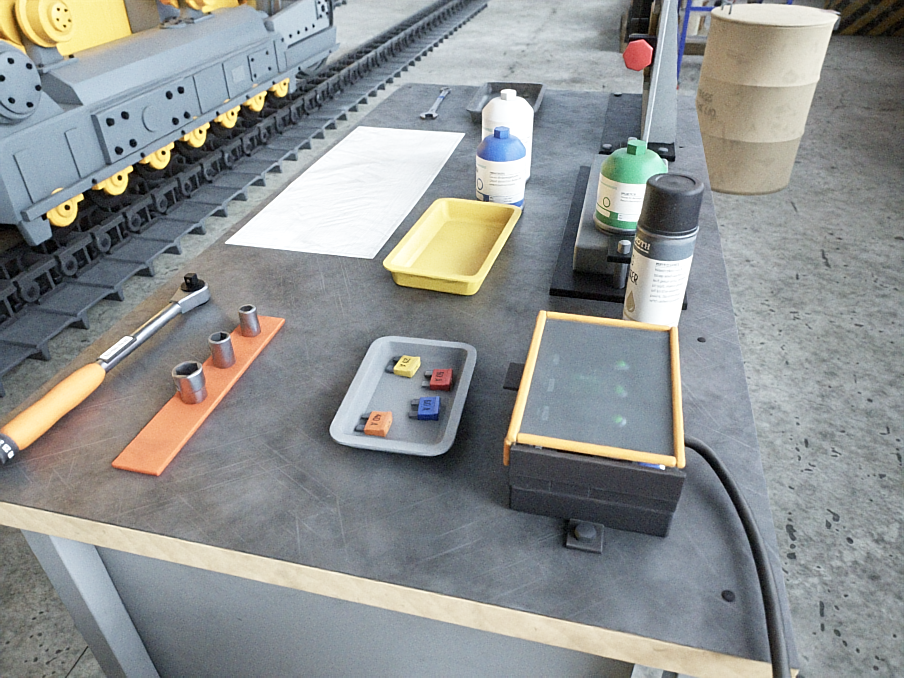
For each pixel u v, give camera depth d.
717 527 0.582
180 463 0.656
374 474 0.640
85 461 0.660
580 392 0.659
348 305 0.895
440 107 1.664
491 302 0.896
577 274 0.931
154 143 2.816
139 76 2.743
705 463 0.645
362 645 0.750
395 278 0.925
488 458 0.655
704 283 0.929
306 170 1.316
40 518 0.621
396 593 0.548
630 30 1.324
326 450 0.668
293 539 0.578
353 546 0.571
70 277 2.629
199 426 0.700
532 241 1.044
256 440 0.681
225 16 3.409
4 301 2.312
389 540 0.576
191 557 0.595
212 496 0.620
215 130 3.340
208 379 0.757
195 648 0.857
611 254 0.865
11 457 0.654
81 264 2.638
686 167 1.298
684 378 0.755
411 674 0.760
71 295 2.513
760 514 0.593
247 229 1.094
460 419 0.703
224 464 0.654
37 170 2.295
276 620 0.766
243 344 0.813
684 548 0.564
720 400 0.722
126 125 2.640
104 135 2.534
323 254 1.019
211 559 0.589
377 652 0.751
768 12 3.087
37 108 2.281
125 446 0.677
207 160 3.355
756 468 0.639
